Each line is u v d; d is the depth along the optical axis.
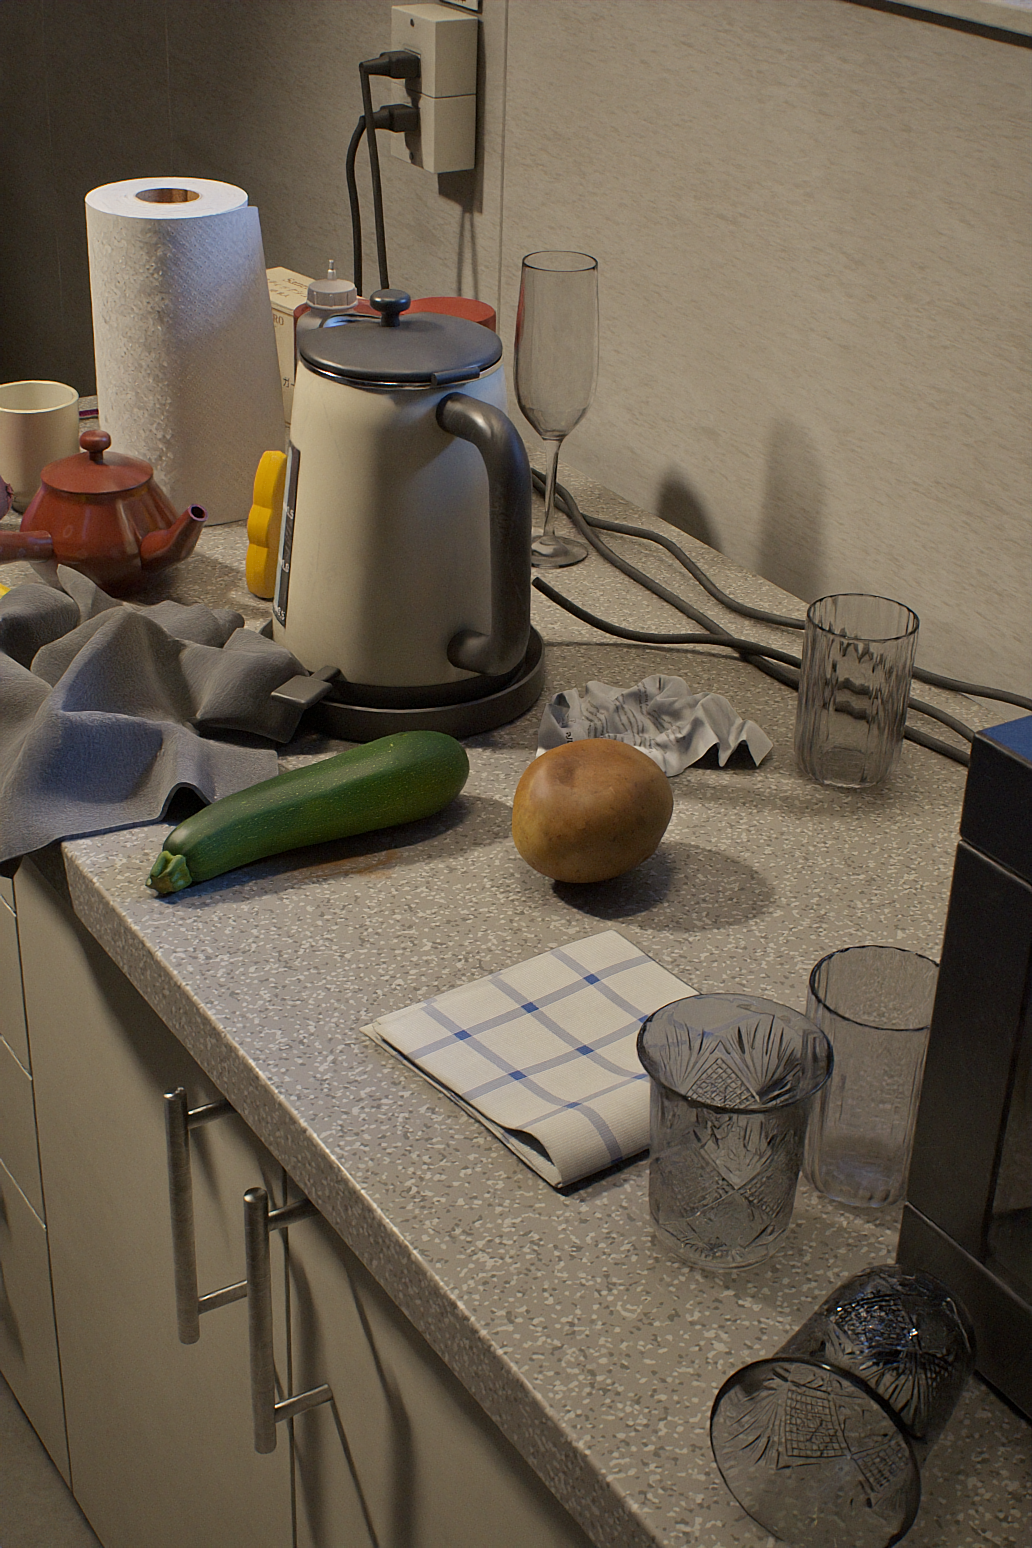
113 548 1.480
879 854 1.240
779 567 1.625
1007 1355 0.843
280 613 1.360
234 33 2.177
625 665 1.444
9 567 1.555
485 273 1.880
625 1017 1.084
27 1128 1.600
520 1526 1.011
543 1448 0.870
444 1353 0.933
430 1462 1.086
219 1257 1.292
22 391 1.647
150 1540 1.582
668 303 1.665
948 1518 0.817
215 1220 1.282
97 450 1.489
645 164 1.648
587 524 1.643
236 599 1.518
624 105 1.653
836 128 1.457
